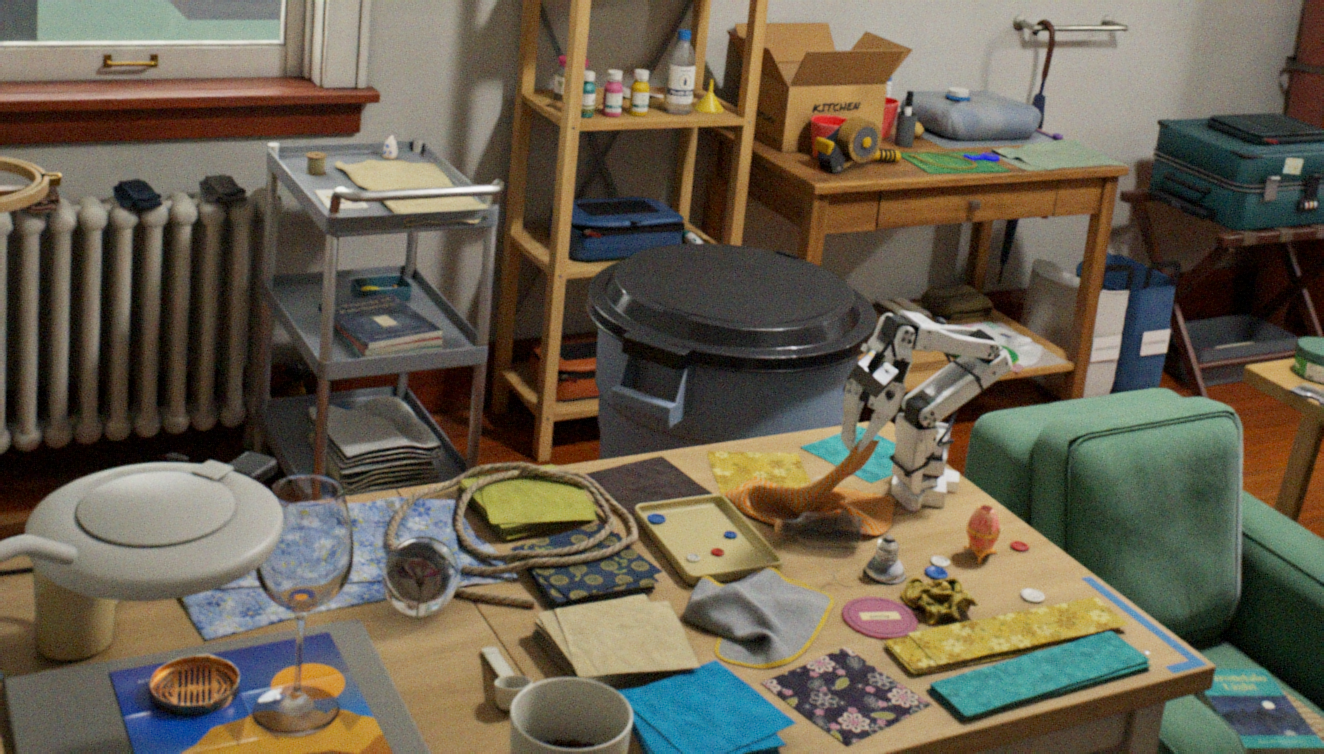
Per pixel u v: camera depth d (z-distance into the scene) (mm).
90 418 3630
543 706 1543
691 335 3024
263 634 1697
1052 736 1782
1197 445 2637
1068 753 1801
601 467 2137
